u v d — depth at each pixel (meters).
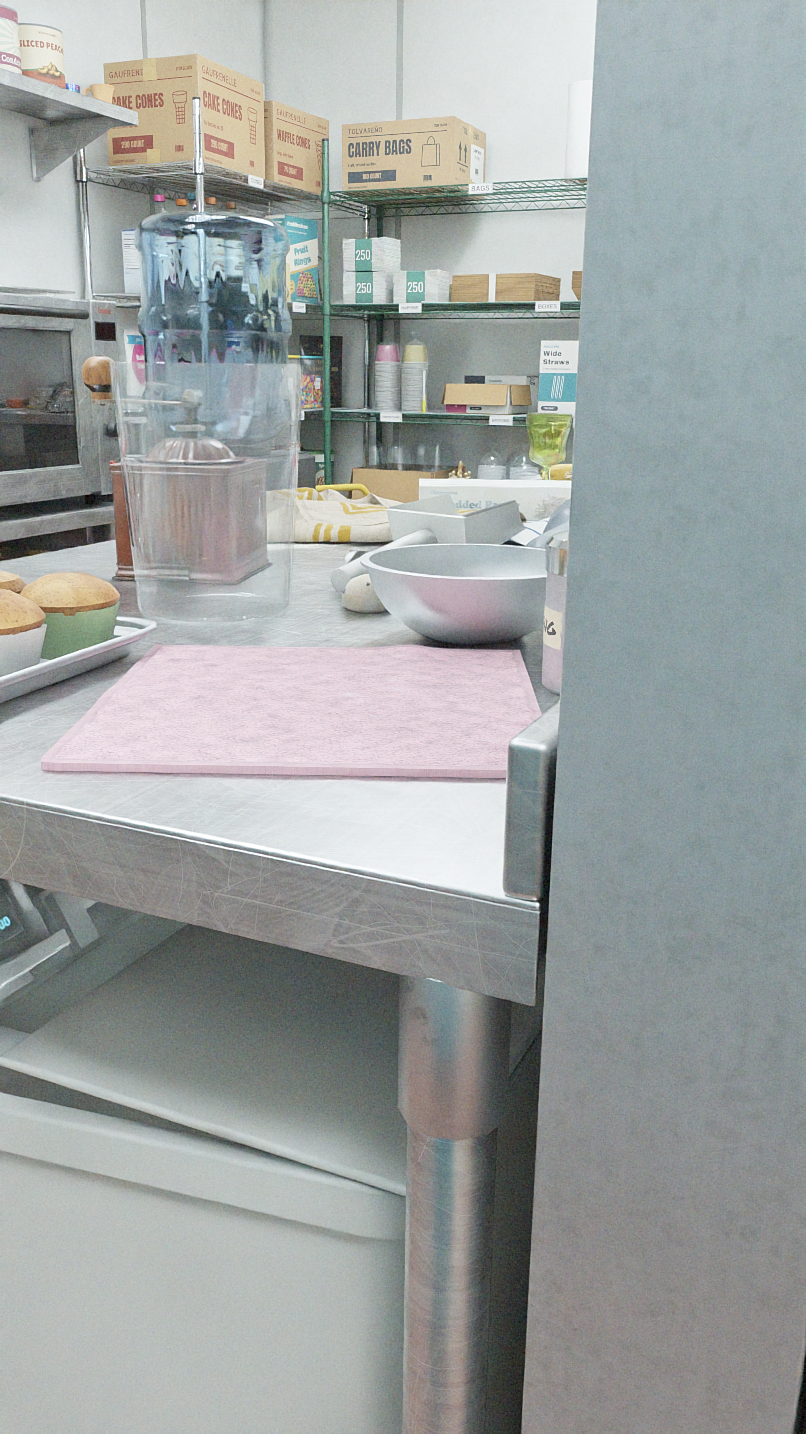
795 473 0.341
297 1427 0.644
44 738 0.594
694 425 0.350
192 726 0.603
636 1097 0.418
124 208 3.895
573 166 3.715
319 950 0.463
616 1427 0.460
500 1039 0.457
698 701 0.371
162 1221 0.641
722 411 0.345
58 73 3.239
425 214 4.379
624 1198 0.431
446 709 0.639
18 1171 0.682
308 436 4.855
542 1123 0.438
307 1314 0.612
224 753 0.561
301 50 4.446
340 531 1.265
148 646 0.793
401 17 4.257
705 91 0.325
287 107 3.934
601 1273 0.444
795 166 0.321
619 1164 0.428
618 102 0.335
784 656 0.356
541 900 0.420
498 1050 0.458
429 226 4.413
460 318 4.425
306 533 1.261
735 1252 0.417
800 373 0.334
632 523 0.365
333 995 0.727
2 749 0.576
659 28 0.326
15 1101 0.671
